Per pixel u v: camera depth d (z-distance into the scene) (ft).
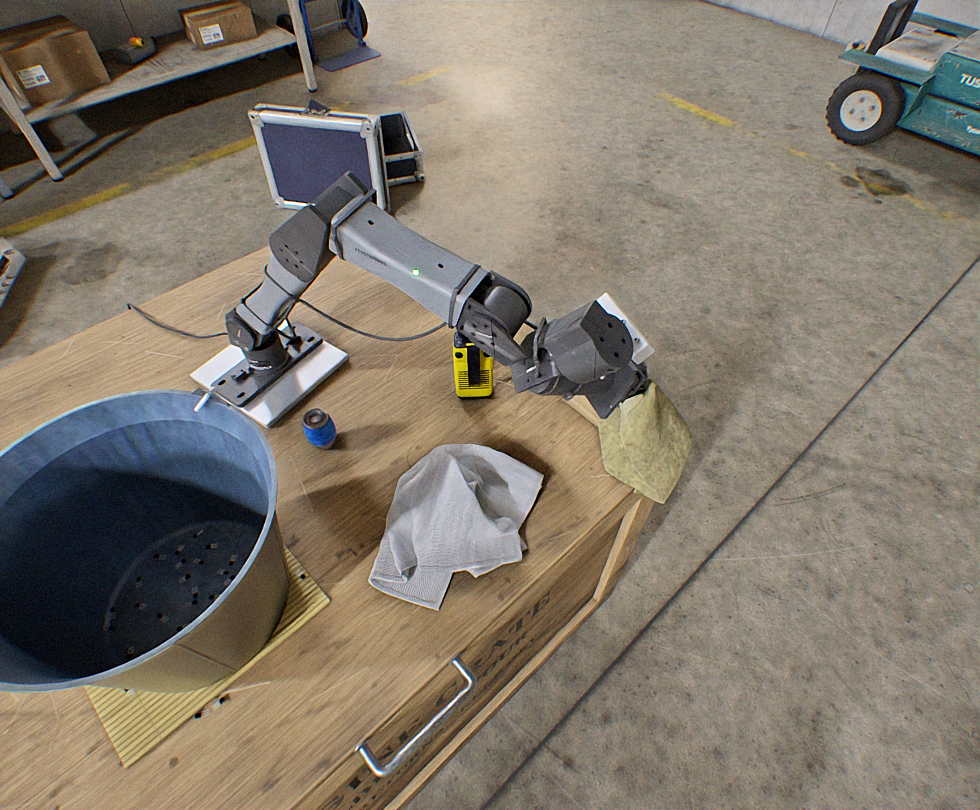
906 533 5.378
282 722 2.235
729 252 7.934
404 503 2.667
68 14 9.444
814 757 4.267
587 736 4.339
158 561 2.594
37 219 8.270
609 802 4.088
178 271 7.594
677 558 5.209
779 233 8.209
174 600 2.487
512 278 7.562
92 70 8.879
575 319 1.951
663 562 5.185
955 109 8.762
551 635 4.187
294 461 2.964
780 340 6.906
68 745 2.182
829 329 7.027
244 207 8.493
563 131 9.950
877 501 5.582
